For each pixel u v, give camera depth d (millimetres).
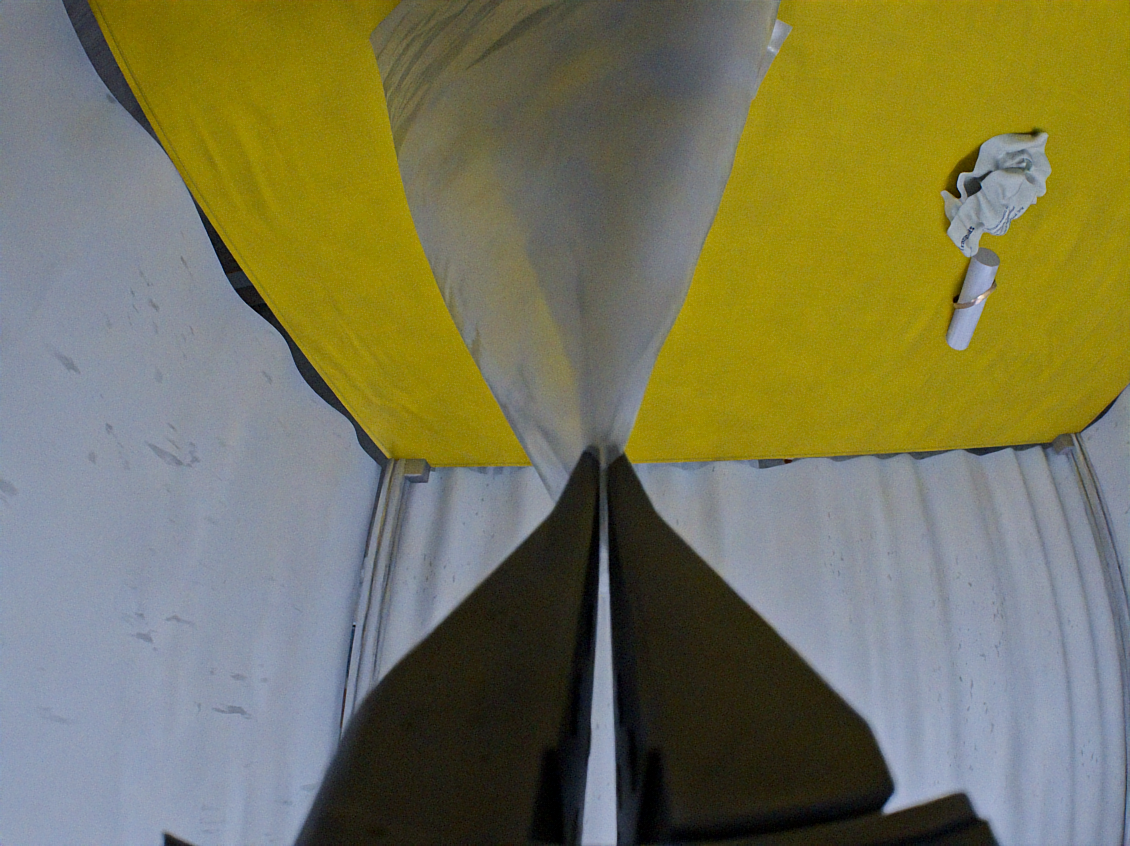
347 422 621
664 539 69
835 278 392
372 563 626
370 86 268
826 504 629
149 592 295
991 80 212
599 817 467
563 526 74
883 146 280
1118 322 365
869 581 575
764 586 603
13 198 167
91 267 234
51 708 178
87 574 239
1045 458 605
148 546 304
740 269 395
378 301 442
